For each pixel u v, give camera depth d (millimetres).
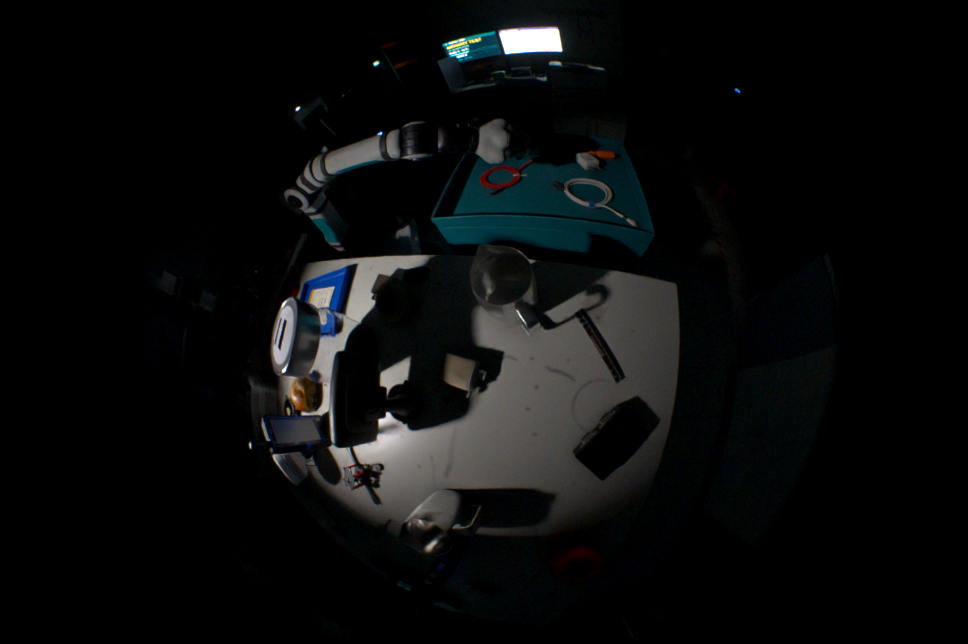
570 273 316
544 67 846
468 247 502
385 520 263
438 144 266
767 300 412
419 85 1145
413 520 204
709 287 854
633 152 1292
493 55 732
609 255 388
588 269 310
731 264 807
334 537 259
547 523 212
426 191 1696
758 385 384
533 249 451
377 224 736
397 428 316
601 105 825
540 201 390
